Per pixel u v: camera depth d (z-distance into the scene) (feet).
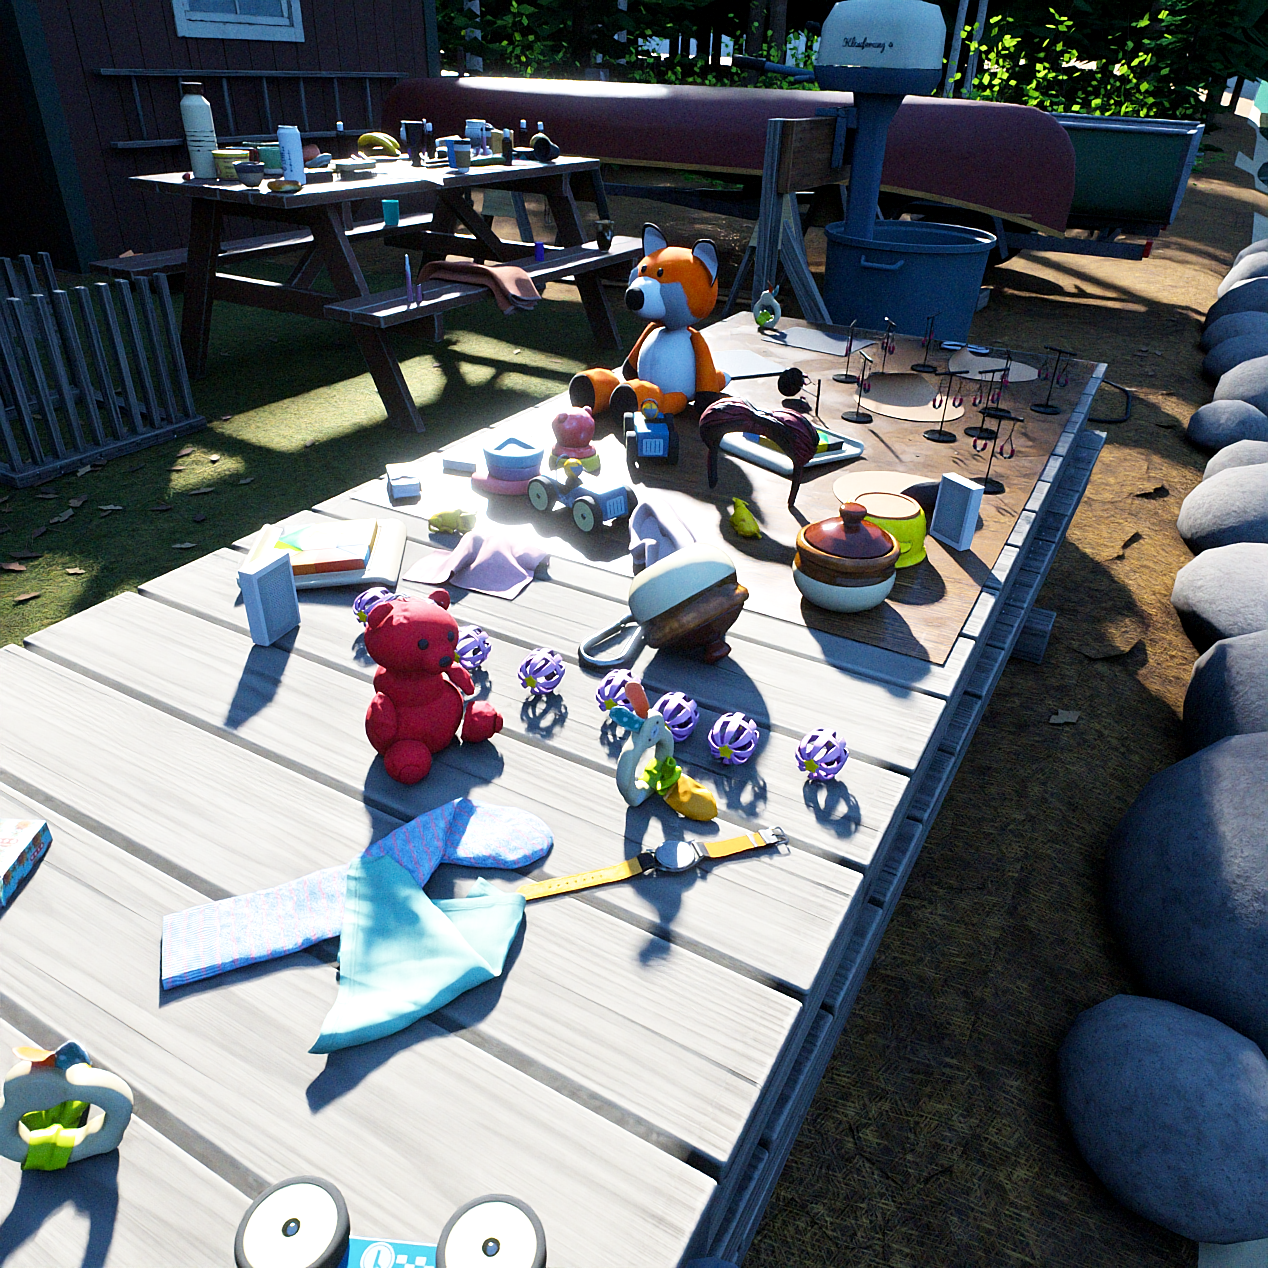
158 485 9.160
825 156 9.633
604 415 5.766
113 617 3.578
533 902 2.421
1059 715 6.232
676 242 22.629
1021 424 5.836
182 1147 2.351
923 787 3.618
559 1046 2.069
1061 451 5.460
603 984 2.211
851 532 3.621
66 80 16.442
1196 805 4.559
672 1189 1.812
